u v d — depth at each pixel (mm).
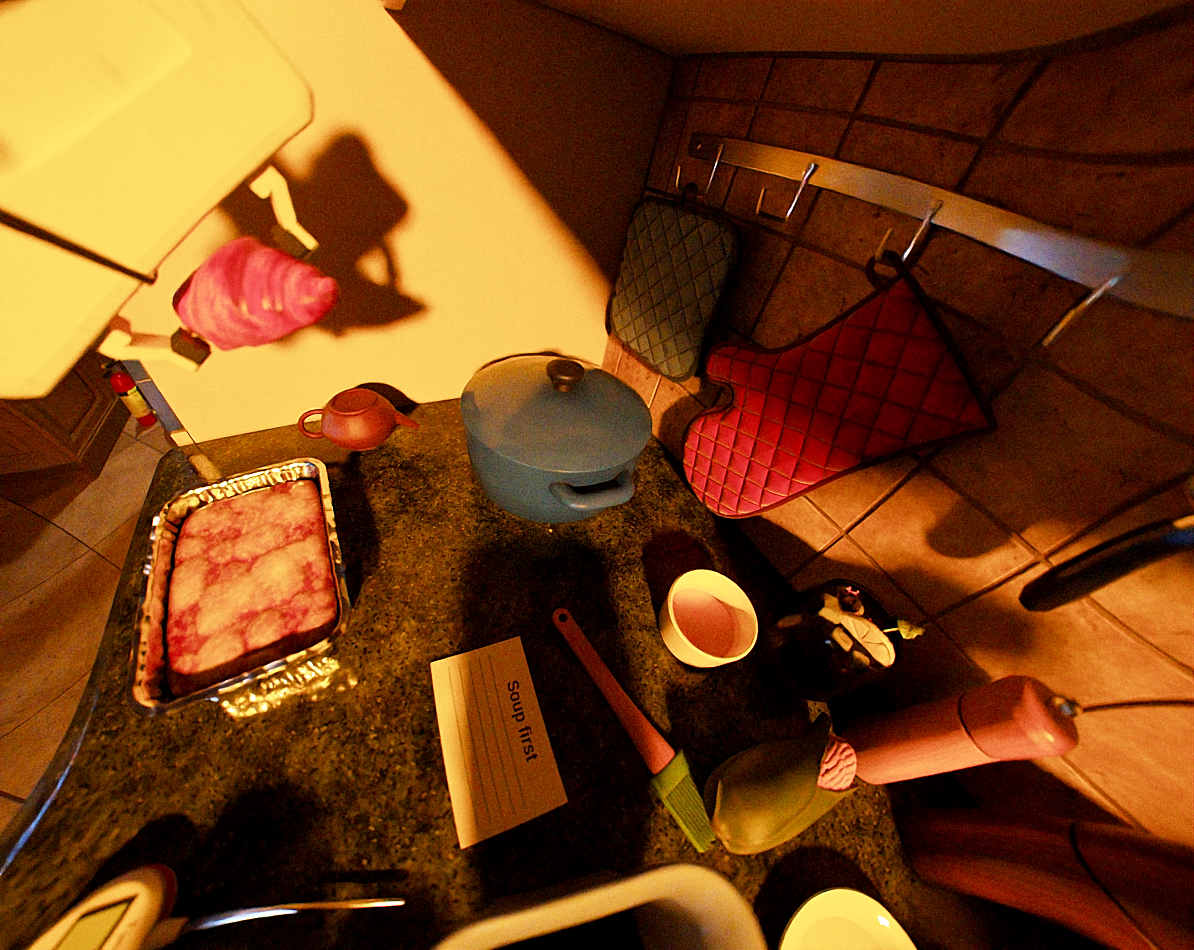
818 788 199
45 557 894
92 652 771
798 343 285
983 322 200
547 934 165
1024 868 158
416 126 283
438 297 408
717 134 325
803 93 247
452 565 333
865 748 250
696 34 255
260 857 162
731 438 361
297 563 271
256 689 225
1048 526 190
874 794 248
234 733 202
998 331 194
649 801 230
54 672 720
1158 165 127
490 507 391
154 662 191
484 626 299
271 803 182
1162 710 156
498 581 331
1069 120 141
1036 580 179
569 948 162
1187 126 122
